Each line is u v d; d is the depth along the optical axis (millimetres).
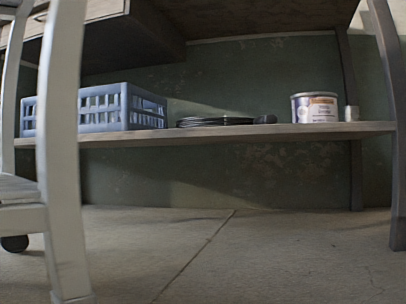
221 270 532
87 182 1346
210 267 550
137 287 454
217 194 1185
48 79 252
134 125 843
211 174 1192
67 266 255
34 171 1400
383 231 700
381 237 651
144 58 1105
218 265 559
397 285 384
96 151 1334
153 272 525
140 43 941
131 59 1108
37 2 771
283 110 1121
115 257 607
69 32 264
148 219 1008
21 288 410
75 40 269
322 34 1079
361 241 640
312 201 1088
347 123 575
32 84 1385
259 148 1144
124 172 1294
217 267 548
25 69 1328
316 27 1038
